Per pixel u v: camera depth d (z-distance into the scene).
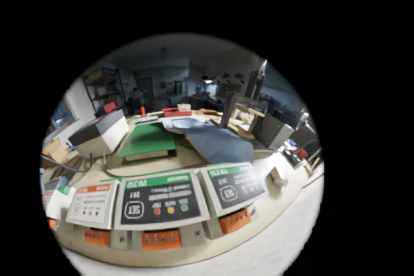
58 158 0.240
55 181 0.126
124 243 0.056
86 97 0.730
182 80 3.418
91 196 0.055
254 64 0.562
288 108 1.442
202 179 0.075
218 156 0.194
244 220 0.064
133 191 0.062
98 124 0.133
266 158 0.221
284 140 0.207
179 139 0.251
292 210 0.082
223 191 0.064
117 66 1.181
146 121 0.354
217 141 0.189
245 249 0.070
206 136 0.193
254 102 0.166
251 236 0.093
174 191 0.063
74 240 0.062
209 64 1.708
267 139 0.227
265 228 0.098
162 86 3.522
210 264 0.067
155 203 0.057
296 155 0.252
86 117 0.907
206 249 0.090
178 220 0.051
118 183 0.070
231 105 0.187
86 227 0.055
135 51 0.833
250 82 0.128
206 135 0.194
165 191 0.063
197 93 2.656
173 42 0.715
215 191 0.065
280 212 0.108
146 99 4.024
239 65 0.858
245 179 0.071
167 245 0.054
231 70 1.145
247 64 0.683
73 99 0.475
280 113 1.937
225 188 0.065
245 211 0.070
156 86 3.489
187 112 0.401
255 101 0.162
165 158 0.197
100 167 0.179
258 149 0.226
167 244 0.054
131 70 2.200
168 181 0.069
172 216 0.052
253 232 0.097
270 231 0.077
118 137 0.230
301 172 0.191
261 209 0.120
